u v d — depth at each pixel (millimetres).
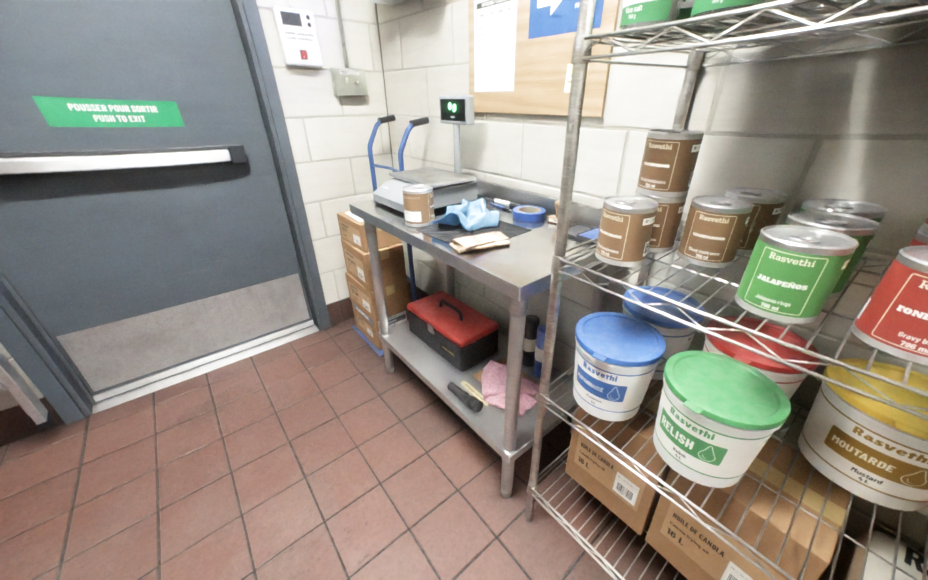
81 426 1568
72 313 1526
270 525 1184
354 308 2097
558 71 1108
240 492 1285
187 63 1478
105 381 1669
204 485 1313
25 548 1173
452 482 1306
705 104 859
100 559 1130
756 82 782
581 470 1074
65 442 1501
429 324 1544
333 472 1344
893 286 456
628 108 995
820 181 752
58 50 1291
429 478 1318
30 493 1325
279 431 1513
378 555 1101
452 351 1474
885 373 714
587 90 1055
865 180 709
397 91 1838
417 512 1210
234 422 1558
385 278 1826
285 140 1700
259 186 1773
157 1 1383
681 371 717
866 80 678
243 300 1905
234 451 1431
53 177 1373
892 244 709
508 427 1085
